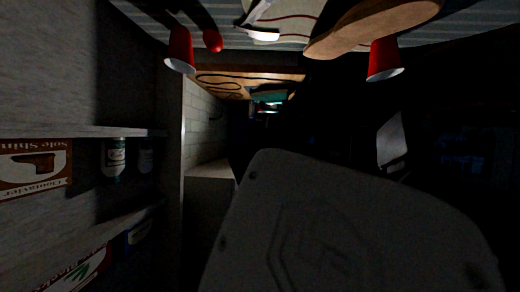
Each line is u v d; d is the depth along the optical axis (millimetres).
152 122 429
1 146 169
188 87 611
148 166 380
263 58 519
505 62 953
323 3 243
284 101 685
